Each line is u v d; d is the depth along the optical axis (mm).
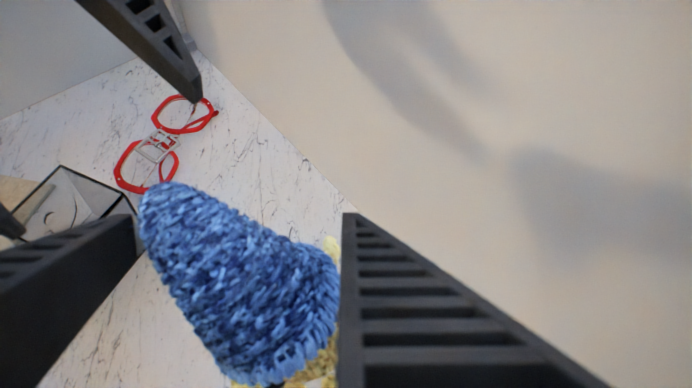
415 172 392
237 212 123
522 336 69
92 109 626
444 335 71
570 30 220
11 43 573
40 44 594
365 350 66
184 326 456
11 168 572
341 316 75
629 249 257
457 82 298
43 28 585
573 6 213
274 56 493
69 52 622
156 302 470
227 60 614
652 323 271
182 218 116
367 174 463
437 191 380
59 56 617
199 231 114
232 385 156
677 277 242
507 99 272
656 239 240
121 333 453
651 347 281
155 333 452
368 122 411
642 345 286
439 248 425
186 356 439
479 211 349
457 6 266
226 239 113
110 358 439
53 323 99
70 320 105
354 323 73
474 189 340
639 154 224
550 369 63
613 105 222
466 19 266
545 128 261
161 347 444
